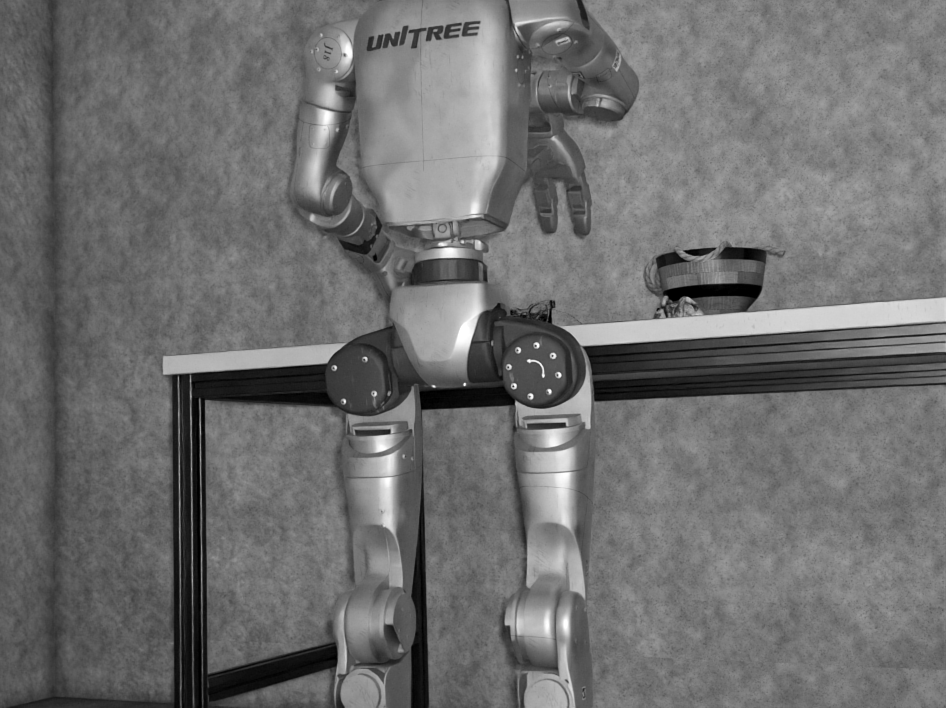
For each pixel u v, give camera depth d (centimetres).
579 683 154.4
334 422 304.4
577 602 155.8
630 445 272.4
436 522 291.1
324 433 305.4
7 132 333.6
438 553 290.5
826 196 257.9
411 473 169.1
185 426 212.5
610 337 181.9
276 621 308.0
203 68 327.3
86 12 345.2
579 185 199.2
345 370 164.8
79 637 333.6
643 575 269.5
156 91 333.4
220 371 210.1
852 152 256.2
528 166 189.4
